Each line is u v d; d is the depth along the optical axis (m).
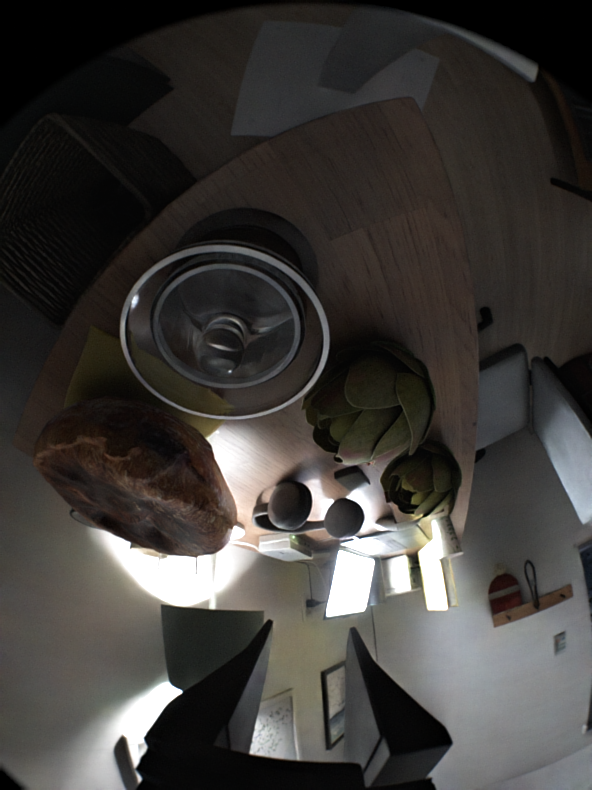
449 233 0.136
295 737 0.586
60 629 0.266
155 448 0.153
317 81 0.241
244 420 0.297
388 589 1.064
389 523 0.588
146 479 0.148
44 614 0.252
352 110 0.069
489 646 1.011
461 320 0.199
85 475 0.168
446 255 0.151
